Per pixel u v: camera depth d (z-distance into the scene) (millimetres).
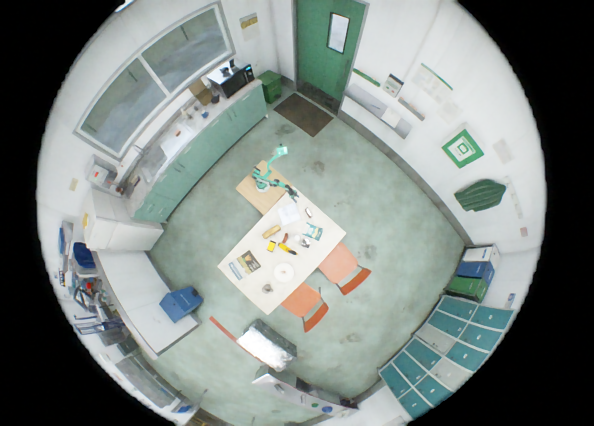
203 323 2170
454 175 1749
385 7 793
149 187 1788
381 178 2636
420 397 556
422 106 1504
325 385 1800
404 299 2153
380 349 1946
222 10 1178
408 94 1538
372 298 2207
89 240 1095
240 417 1445
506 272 1006
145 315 1360
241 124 2509
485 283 1294
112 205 1583
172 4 675
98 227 1198
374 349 1959
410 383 980
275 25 1857
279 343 1890
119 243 1653
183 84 1738
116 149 3099
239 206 2611
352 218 2510
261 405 1644
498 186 1045
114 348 1231
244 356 2019
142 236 2071
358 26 1250
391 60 1336
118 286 1297
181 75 3537
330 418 1284
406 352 1651
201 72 1809
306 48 2060
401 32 949
